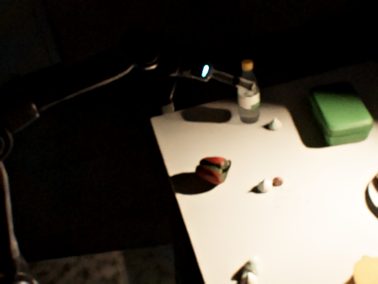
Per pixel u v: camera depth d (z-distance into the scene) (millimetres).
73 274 1383
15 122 757
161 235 2211
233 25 2993
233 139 1539
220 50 3083
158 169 2507
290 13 3043
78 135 2767
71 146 2707
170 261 1378
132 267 1377
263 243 1254
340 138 1442
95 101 2975
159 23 2856
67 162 2620
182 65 849
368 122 1423
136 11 2772
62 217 2351
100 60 779
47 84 756
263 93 1685
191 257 2110
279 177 1376
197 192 1400
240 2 2892
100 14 2728
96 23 2755
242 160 1470
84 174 2541
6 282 927
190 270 2065
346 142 1461
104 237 2238
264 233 1275
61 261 1419
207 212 1345
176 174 1459
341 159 1429
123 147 2654
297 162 1439
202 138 1558
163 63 824
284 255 1222
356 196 1327
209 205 1362
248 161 1464
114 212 2337
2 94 754
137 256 1402
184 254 2125
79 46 2816
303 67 2984
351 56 3010
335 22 3173
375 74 1690
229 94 2878
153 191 2404
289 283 1166
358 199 1319
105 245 2206
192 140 1557
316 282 1160
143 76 3056
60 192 2469
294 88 1685
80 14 2698
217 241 1274
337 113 1460
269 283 1172
